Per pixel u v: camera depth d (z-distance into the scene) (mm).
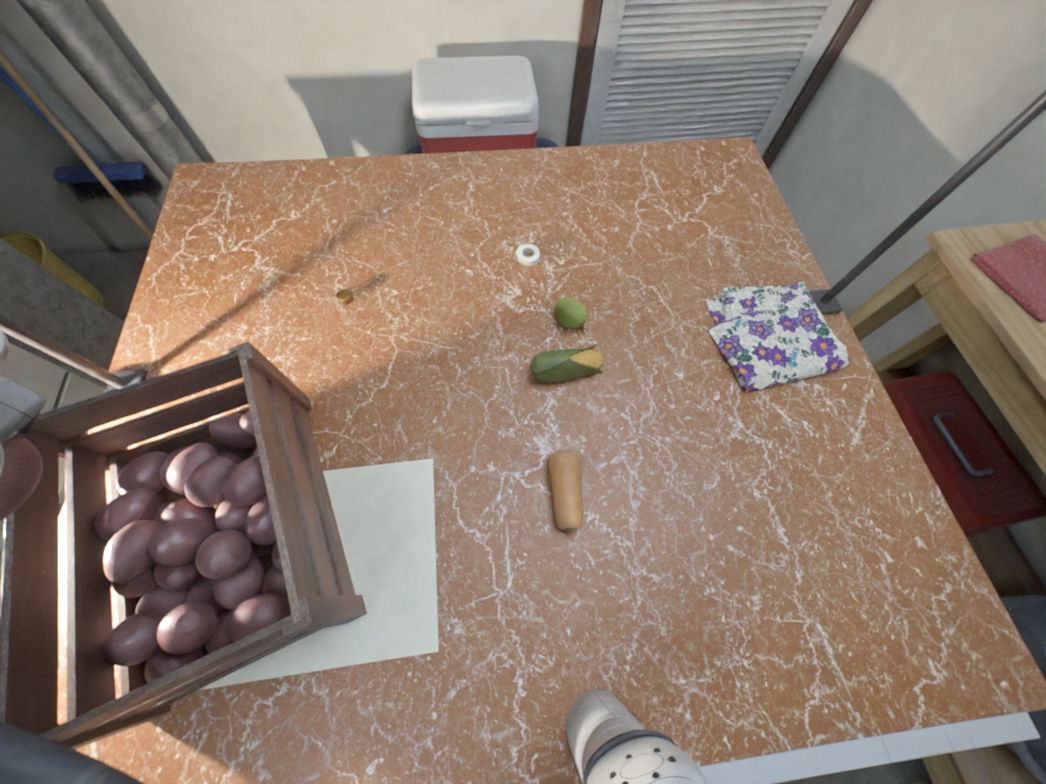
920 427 1140
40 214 1672
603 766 389
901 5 1351
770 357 832
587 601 664
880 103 1448
